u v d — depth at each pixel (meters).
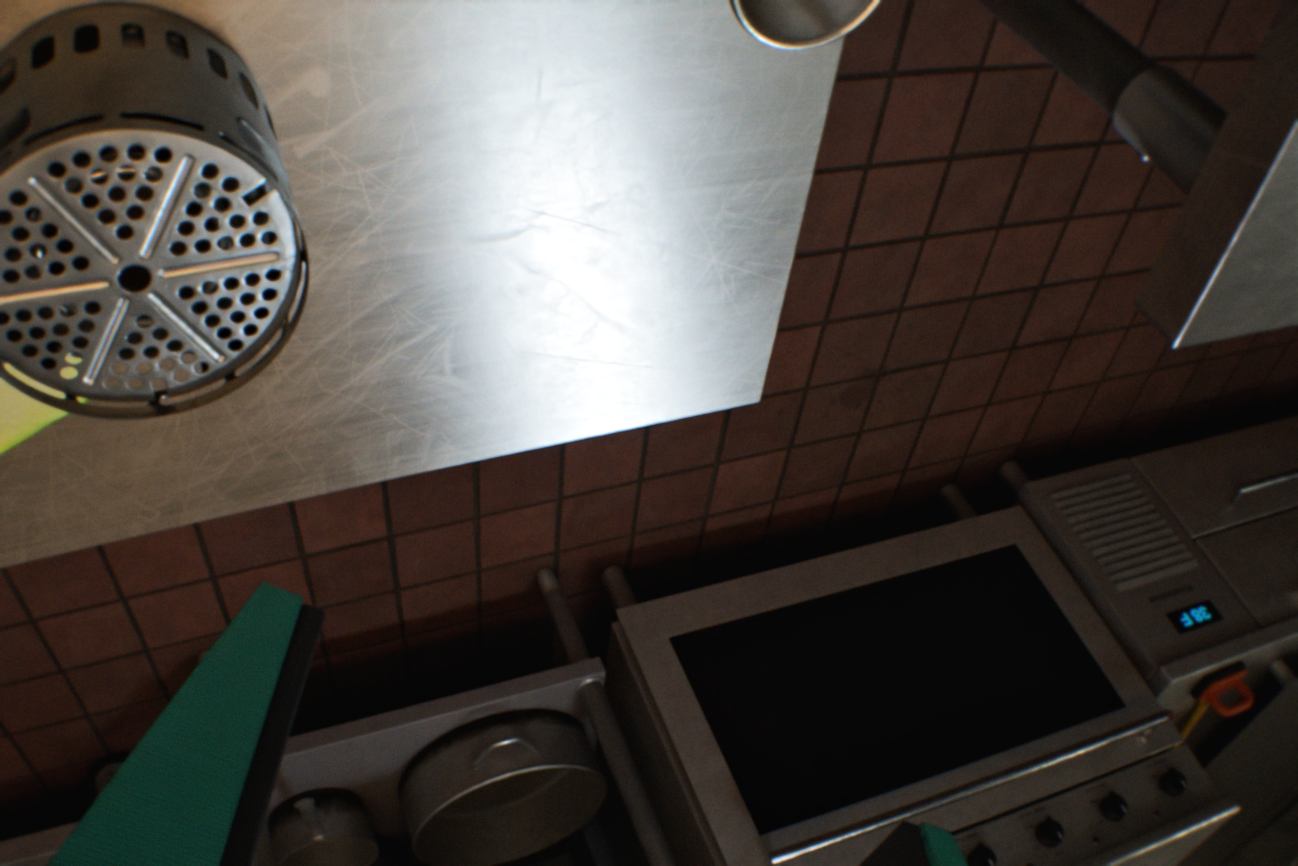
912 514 2.444
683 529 2.177
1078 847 1.797
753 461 2.085
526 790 2.214
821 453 2.142
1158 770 1.900
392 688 2.248
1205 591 2.133
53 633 1.762
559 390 0.486
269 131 0.306
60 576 1.670
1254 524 2.255
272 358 0.322
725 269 0.464
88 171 0.261
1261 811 2.205
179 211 0.279
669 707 1.903
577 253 0.430
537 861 2.446
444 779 1.889
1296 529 2.258
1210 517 2.255
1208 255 0.557
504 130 0.376
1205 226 0.554
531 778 2.179
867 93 1.505
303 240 0.299
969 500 2.487
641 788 1.846
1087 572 2.142
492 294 0.431
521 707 1.959
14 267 0.272
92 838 0.057
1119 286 2.059
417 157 0.372
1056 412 2.331
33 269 0.291
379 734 1.862
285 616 0.080
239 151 0.271
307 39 0.325
